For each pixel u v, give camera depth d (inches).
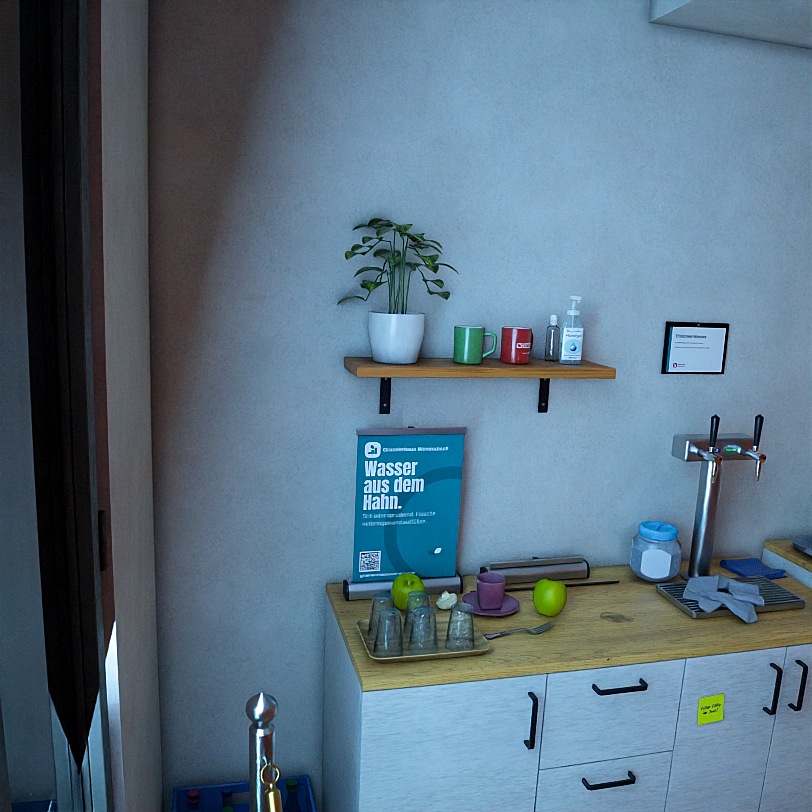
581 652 74.33
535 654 73.65
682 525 98.62
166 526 82.65
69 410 40.13
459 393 87.85
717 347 94.45
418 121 81.01
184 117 75.44
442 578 86.58
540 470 92.17
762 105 90.30
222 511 83.82
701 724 77.93
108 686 48.13
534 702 70.73
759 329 95.95
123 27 51.85
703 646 76.22
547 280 87.86
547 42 82.70
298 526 86.22
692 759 78.56
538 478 92.30
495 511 91.75
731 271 93.43
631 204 88.60
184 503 82.65
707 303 93.44
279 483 84.77
